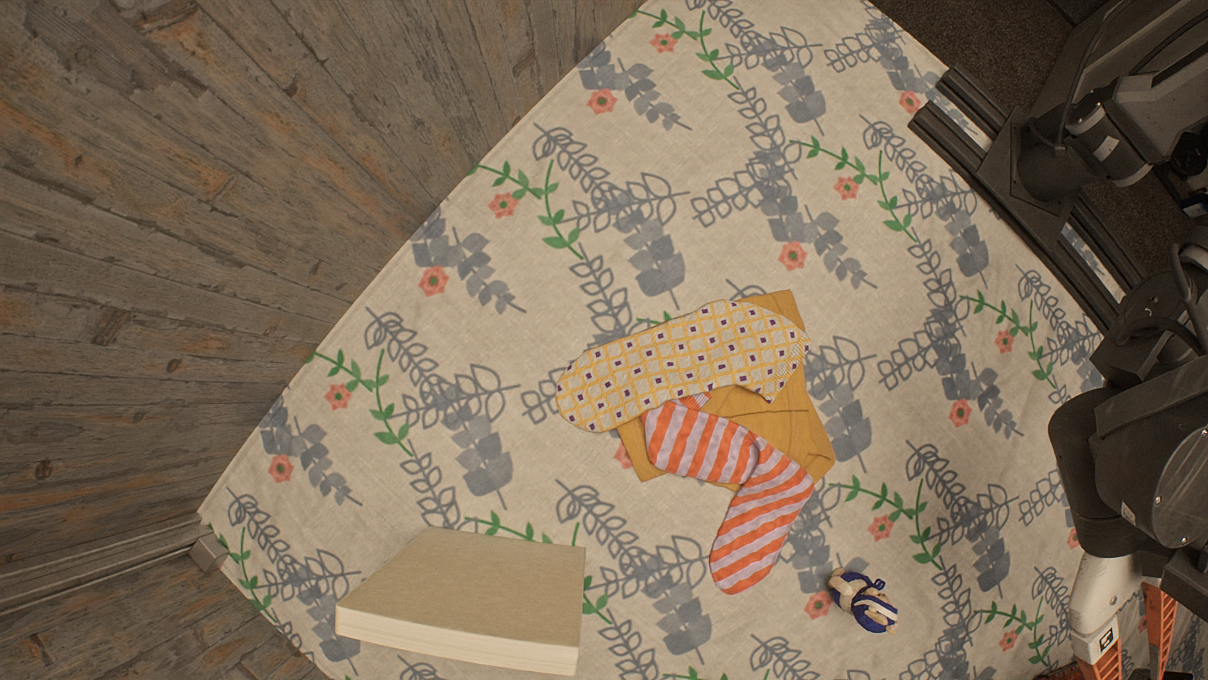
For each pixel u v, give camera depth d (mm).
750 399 507
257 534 490
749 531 496
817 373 520
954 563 502
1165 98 301
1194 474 155
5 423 200
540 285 523
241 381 424
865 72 556
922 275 533
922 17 1388
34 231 169
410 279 521
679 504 504
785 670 488
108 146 184
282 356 461
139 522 394
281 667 437
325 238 399
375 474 501
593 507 502
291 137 292
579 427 505
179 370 336
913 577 500
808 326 524
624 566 497
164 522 433
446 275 522
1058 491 511
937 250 536
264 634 458
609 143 539
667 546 500
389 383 510
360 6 262
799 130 546
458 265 523
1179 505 157
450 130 444
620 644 489
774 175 540
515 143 537
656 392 478
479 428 508
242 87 234
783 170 541
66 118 155
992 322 530
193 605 411
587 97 544
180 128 216
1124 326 232
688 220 533
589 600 493
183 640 366
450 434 506
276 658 442
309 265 405
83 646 269
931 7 1394
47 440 240
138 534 390
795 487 480
